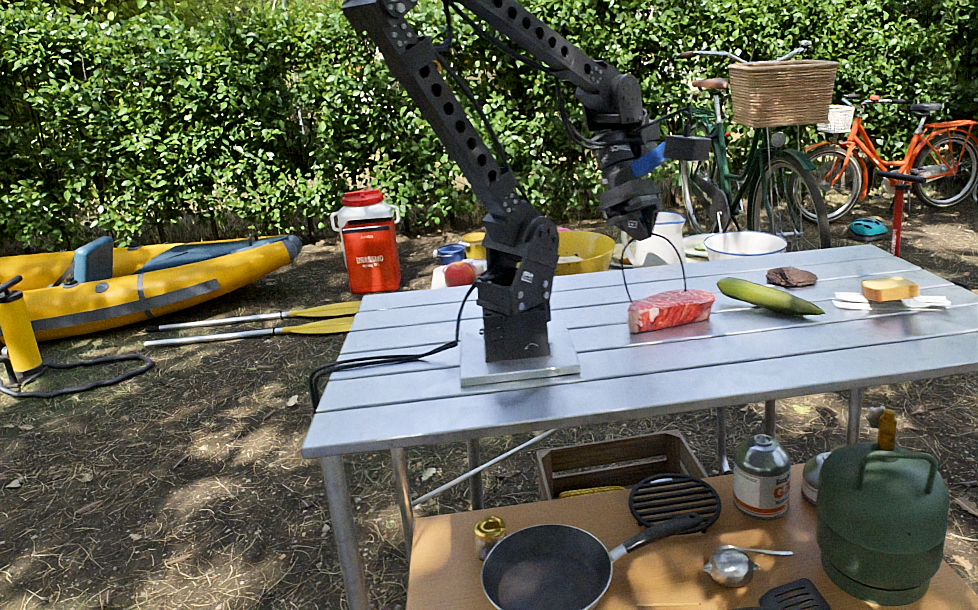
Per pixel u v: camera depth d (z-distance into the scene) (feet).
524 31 2.796
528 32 2.814
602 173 3.404
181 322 10.853
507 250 2.940
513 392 2.763
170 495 6.373
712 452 6.559
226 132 13.972
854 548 3.384
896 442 6.533
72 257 12.169
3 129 13.528
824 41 15.107
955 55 16.284
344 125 14.185
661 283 3.912
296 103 13.997
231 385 8.580
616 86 3.244
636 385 2.759
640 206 3.215
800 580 3.595
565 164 15.101
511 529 4.184
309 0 53.978
